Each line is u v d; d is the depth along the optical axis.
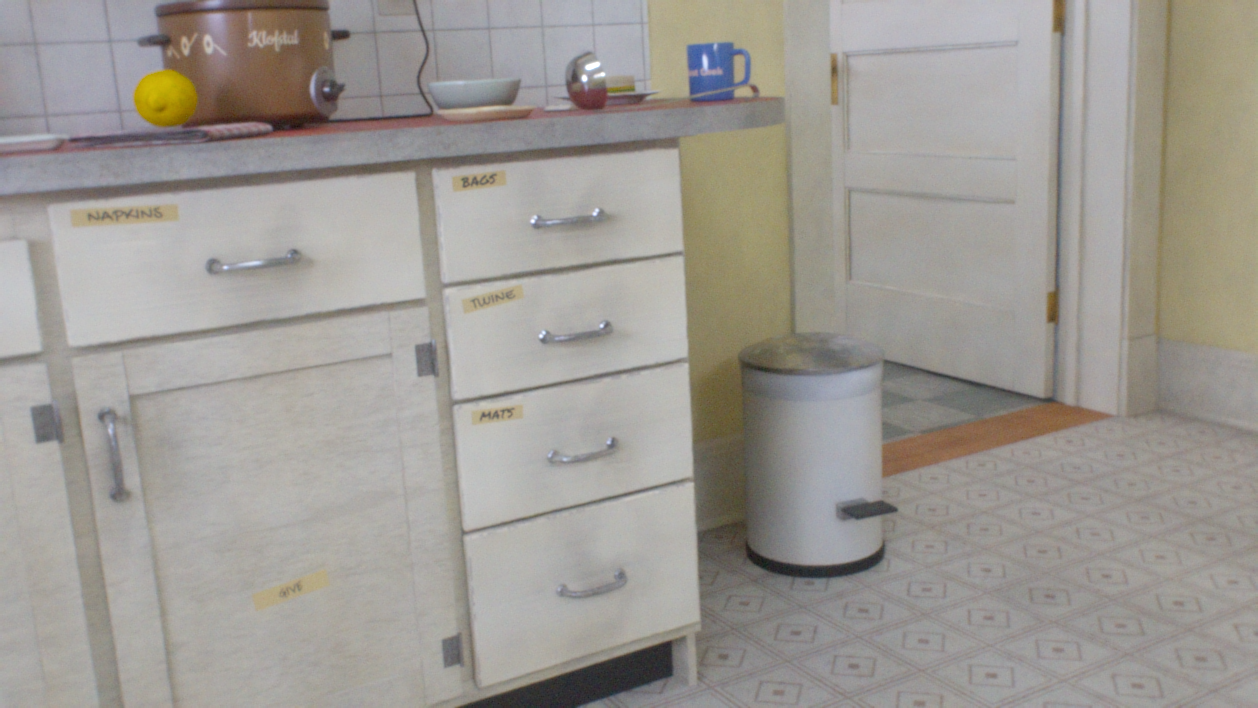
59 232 1.396
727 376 2.670
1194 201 3.217
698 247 2.580
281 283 1.530
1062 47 3.316
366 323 1.593
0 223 1.383
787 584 2.373
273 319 1.534
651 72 2.458
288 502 1.588
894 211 3.922
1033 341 3.496
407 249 1.605
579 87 1.757
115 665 1.524
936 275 3.805
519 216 1.676
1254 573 2.307
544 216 1.695
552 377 1.741
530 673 1.825
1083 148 3.295
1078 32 3.242
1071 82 3.298
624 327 1.787
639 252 1.780
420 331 1.632
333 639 1.648
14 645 1.450
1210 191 3.174
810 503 2.365
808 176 2.669
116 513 1.476
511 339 1.700
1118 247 3.250
